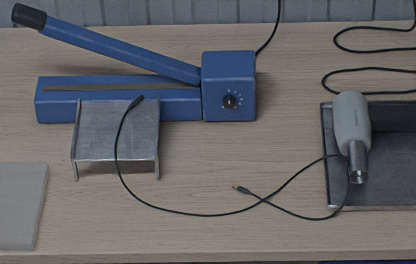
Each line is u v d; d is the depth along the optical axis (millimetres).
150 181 2113
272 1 2460
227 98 2151
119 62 2357
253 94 2159
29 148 2186
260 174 2116
